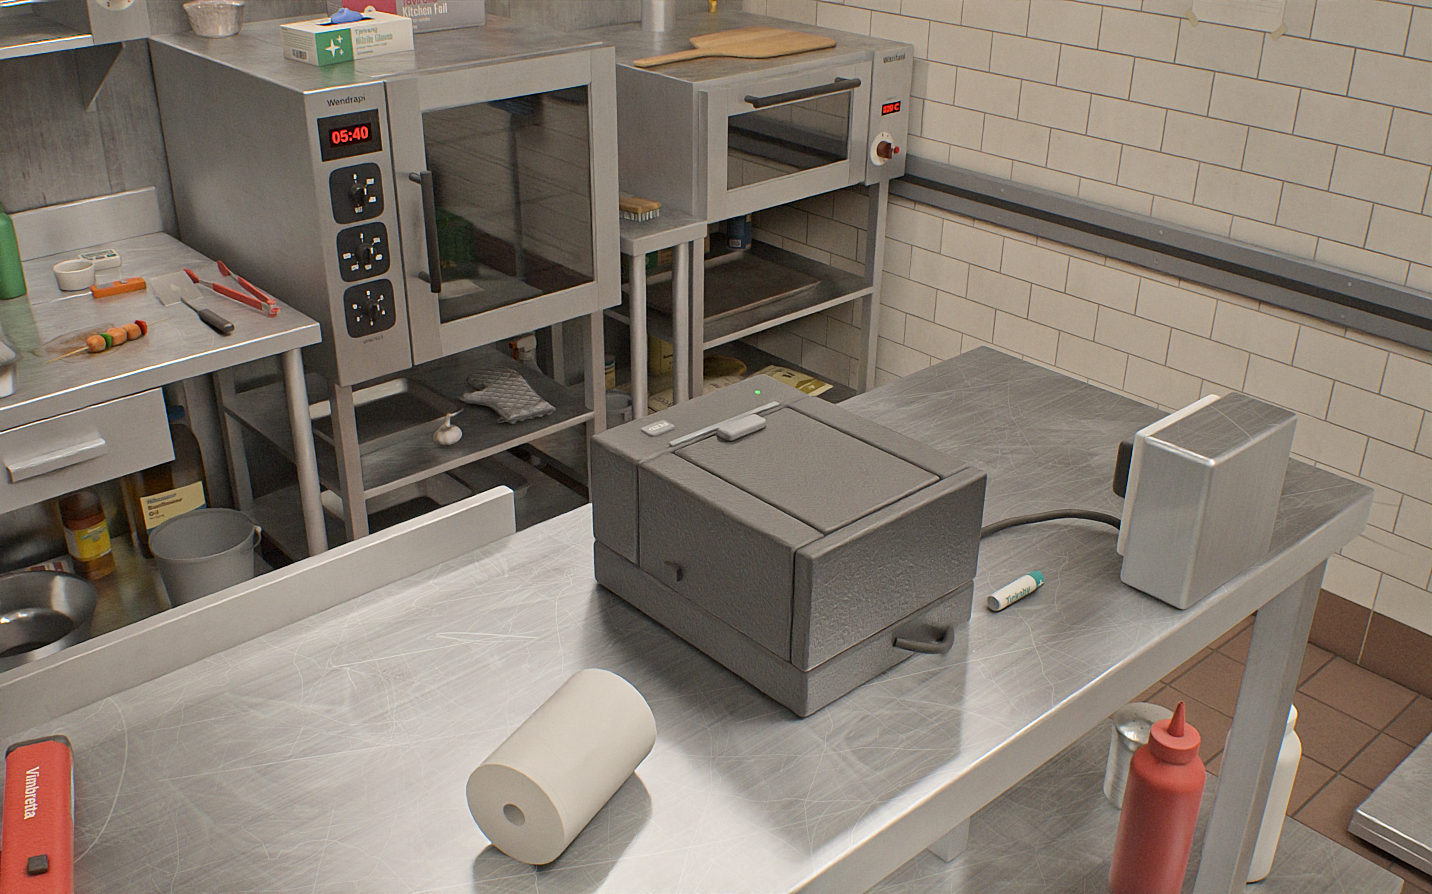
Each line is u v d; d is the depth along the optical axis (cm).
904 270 384.4
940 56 353.5
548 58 276.7
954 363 113.7
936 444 100.4
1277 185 296.4
